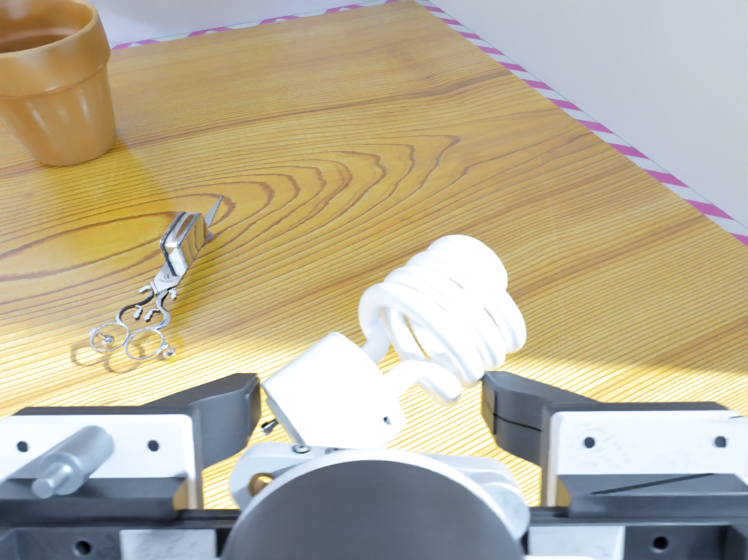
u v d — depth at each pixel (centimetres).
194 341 38.8
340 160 54.5
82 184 51.3
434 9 82.3
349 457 8.5
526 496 31.4
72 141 50.8
